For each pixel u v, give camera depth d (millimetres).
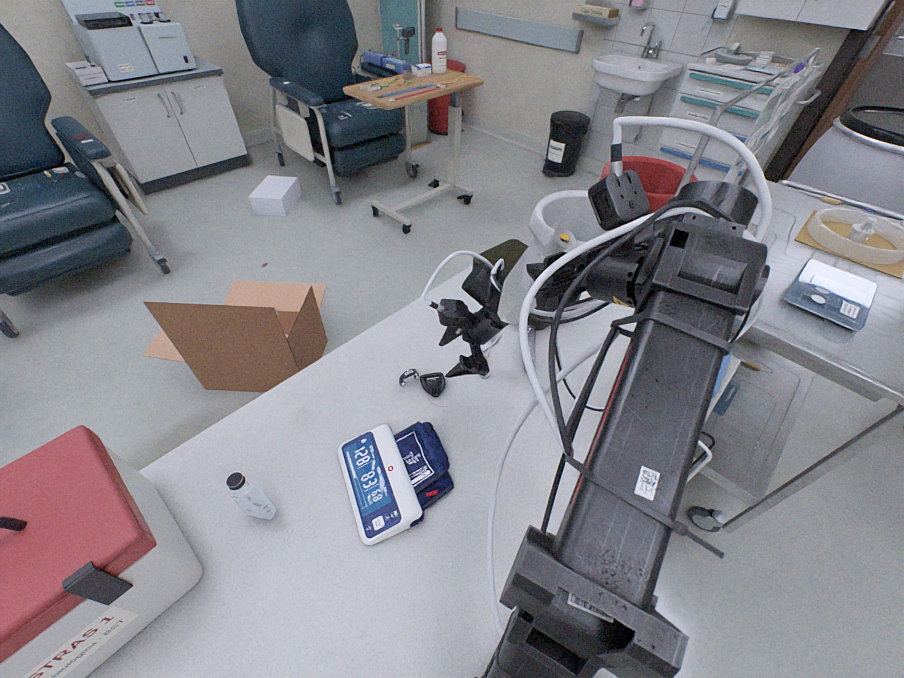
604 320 1024
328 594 593
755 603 1239
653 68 2632
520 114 3611
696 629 1189
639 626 198
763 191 316
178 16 2810
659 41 2595
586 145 3323
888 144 1479
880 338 879
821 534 1388
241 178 3124
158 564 513
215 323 1425
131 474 608
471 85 2327
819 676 1121
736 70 2127
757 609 1228
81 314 2031
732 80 2118
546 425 804
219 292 2180
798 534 1386
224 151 3059
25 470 514
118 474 549
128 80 2500
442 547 642
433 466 709
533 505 692
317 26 2767
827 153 1643
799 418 1720
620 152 367
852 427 1696
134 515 494
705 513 1334
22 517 474
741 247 267
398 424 796
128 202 2819
